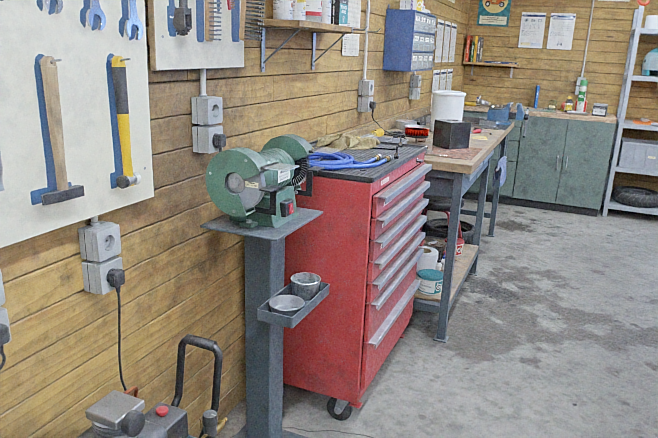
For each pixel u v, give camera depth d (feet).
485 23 17.460
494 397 7.436
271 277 5.296
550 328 9.395
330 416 6.931
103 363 4.692
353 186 5.791
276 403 5.850
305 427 6.708
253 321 5.501
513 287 11.014
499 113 12.581
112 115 4.166
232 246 6.380
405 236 6.938
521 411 7.155
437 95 10.620
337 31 6.837
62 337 4.232
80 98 3.861
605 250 13.357
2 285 3.463
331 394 6.606
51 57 3.480
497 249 13.136
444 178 8.293
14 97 3.384
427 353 8.479
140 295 5.047
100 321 4.590
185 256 5.561
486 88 17.974
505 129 11.748
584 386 7.745
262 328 5.479
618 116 16.600
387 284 6.722
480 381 7.795
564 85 17.037
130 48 4.226
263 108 6.548
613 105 16.645
